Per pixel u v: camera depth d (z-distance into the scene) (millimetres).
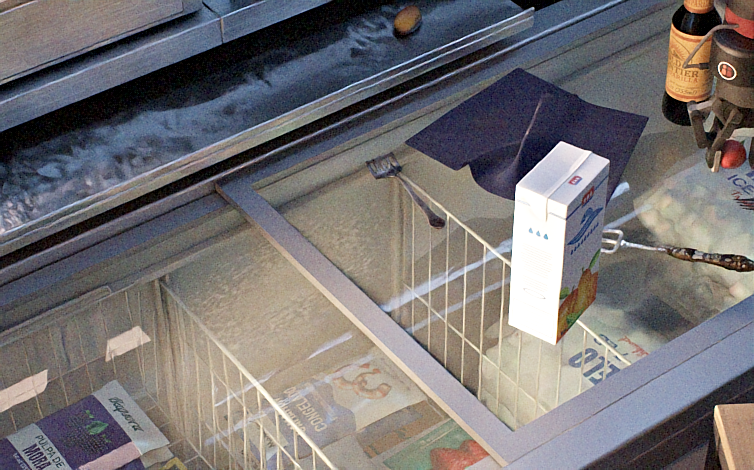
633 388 1646
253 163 1951
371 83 1987
